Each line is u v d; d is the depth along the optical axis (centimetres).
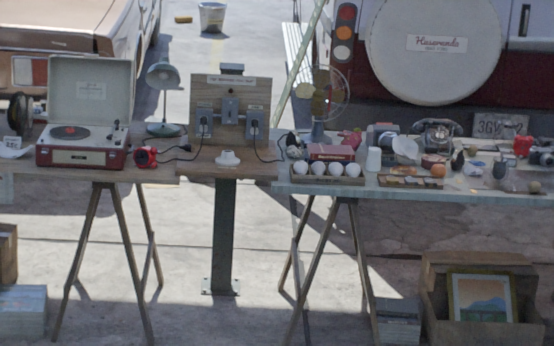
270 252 566.6
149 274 531.9
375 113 631.1
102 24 658.0
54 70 462.5
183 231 585.8
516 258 522.1
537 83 636.7
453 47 600.4
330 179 438.8
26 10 667.8
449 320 487.1
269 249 570.5
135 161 444.1
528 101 640.0
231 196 503.1
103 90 464.6
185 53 971.2
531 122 634.7
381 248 581.0
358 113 631.0
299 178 438.1
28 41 638.2
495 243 597.6
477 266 511.1
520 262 517.0
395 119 632.3
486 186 449.3
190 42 1013.7
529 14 622.9
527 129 634.2
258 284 529.1
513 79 635.4
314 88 480.4
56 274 525.2
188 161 448.3
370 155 457.4
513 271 499.7
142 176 435.0
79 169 438.0
